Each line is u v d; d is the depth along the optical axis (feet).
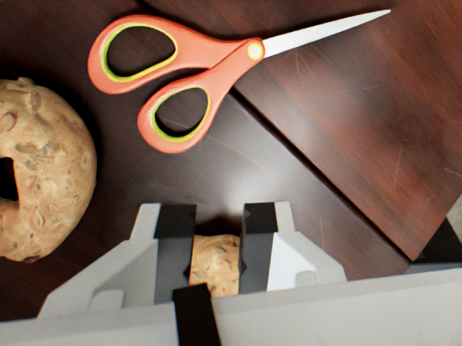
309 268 0.355
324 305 0.281
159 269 0.345
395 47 1.021
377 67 1.017
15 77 0.772
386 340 0.270
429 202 1.160
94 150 0.808
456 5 1.053
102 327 0.226
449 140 1.137
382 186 1.096
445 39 1.064
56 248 0.860
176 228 0.355
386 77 1.031
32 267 0.852
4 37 0.753
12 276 0.843
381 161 1.079
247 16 0.888
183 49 0.838
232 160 0.945
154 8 0.826
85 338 0.218
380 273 1.157
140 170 0.882
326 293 0.293
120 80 0.814
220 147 0.929
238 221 0.982
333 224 1.071
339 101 1.002
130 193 0.886
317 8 0.935
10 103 0.713
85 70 0.808
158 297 0.350
